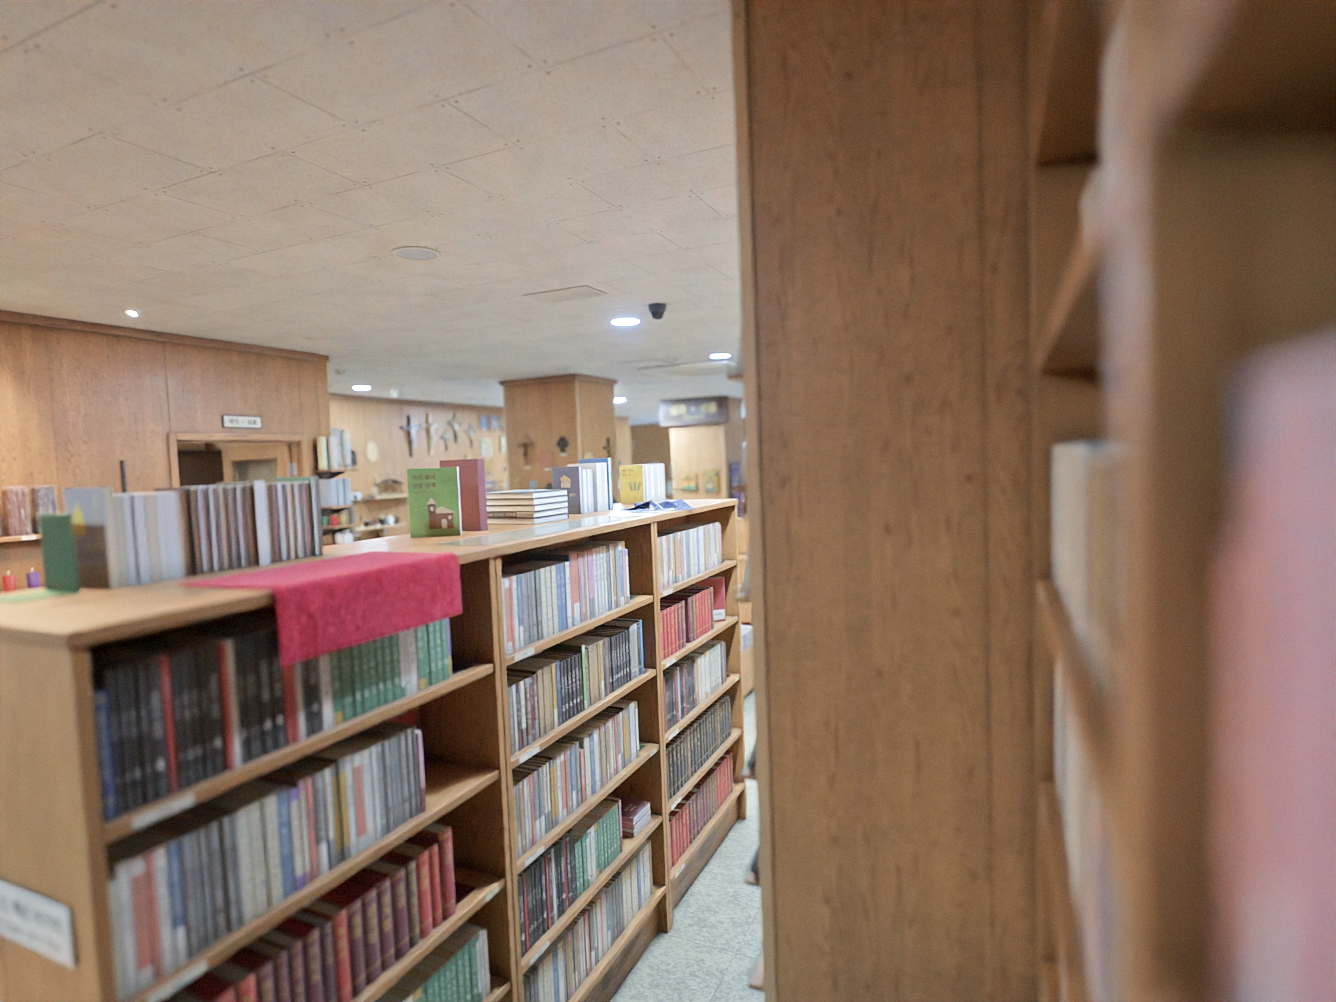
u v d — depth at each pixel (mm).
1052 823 997
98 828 1034
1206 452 262
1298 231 247
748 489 1348
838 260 1255
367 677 1505
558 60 1640
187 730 1172
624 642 2532
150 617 1095
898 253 1213
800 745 1343
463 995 1761
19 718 1075
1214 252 257
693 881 3092
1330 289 245
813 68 1251
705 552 3223
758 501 1341
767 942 1394
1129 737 289
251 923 1260
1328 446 175
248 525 1632
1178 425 265
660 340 5527
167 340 4516
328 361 5632
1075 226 1067
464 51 1590
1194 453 264
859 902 1316
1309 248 246
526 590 2014
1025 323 1141
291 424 5331
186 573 1512
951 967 1256
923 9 1172
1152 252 265
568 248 3074
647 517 2632
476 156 2129
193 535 1517
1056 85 841
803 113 1263
